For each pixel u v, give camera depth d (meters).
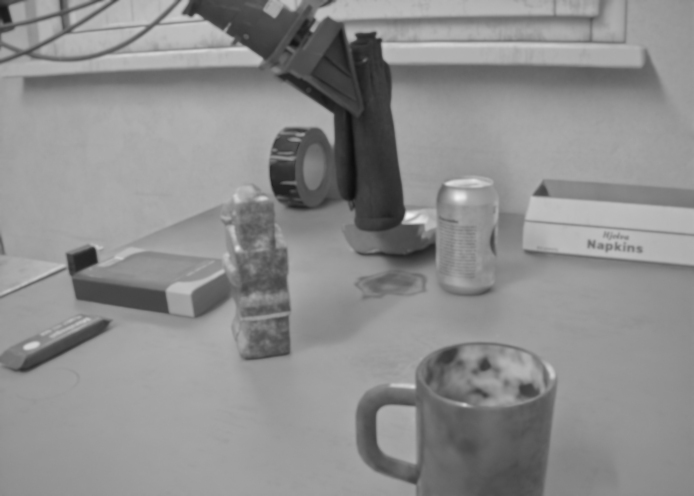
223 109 1.248
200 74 1.248
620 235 0.818
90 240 1.518
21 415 0.540
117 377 0.601
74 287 0.774
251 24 0.695
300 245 0.945
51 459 0.481
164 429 0.520
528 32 0.995
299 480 0.455
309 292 0.780
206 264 0.799
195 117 1.282
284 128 1.109
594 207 0.826
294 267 0.862
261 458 0.481
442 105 1.063
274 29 0.699
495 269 0.755
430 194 1.119
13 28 0.756
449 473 0.381
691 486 0.420
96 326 0.684
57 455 0.486
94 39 1.372
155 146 1.348
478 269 0.735
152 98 1.315
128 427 0.523
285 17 0.702
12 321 0.727
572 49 0.887
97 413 0.543
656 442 0.471
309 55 0.677
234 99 1.231
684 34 0.874
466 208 0.713
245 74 1.205
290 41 0.726
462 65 1.029
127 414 0.541
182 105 1.287
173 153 1.332
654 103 0.921
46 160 1.507
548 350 0.619
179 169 1.338
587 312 0.694
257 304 0.607
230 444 0.499
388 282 0.798
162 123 1.322
